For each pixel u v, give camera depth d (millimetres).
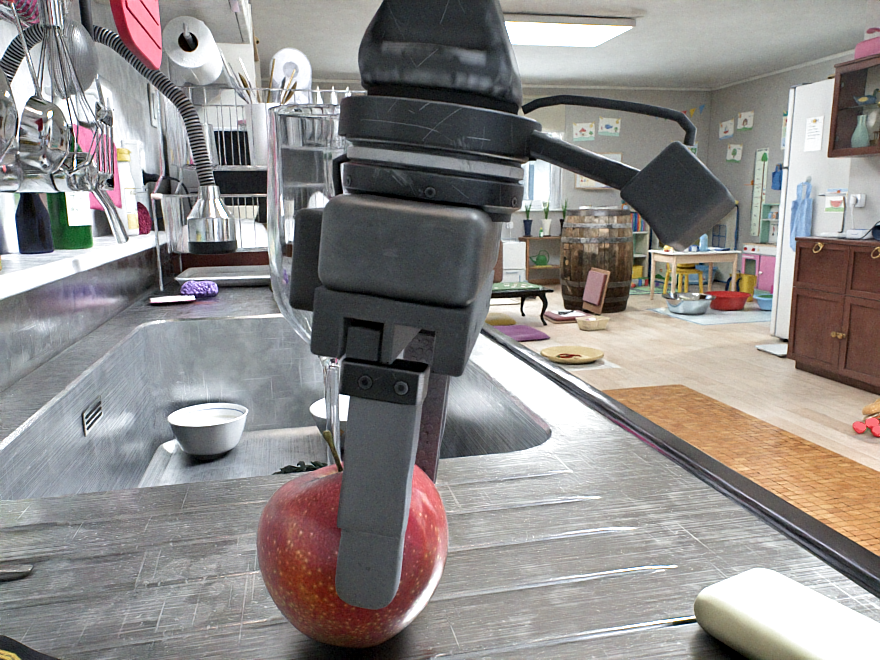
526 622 287
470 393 753
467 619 289
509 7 4787
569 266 6280
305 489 260
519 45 5963
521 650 269
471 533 363
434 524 261
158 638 279
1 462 507
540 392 626
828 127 4416
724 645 272
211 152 1410
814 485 2484
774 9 4966
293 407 1109
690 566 329
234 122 2904
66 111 1240
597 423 538
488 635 279
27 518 389
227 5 1512
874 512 2272
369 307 202
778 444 2895
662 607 297
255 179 1871
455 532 365
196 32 1603
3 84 414
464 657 265
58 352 811
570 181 8285
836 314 3800
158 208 2130
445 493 413
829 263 3830
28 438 560
